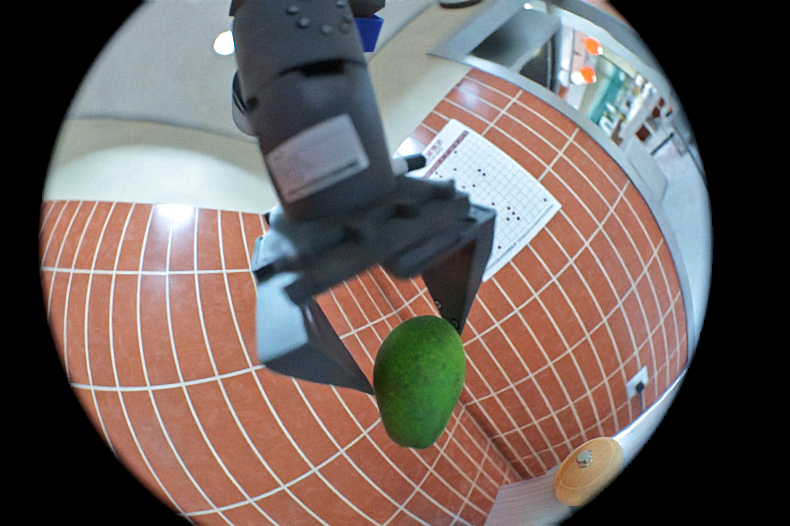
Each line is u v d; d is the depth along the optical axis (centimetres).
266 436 16.2
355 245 5.9
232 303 29.7
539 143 35.3
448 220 6.2
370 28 6.5
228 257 35.4
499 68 37.4
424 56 54.7
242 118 8.8
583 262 29.1
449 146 51.7
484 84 42.5
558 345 30.8
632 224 18.1
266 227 50.1
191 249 29.1
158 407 7.2
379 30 6.7
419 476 19.8
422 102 56.8
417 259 6.3
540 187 36.4
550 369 30.7
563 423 21.1
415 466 22.0
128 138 20.4
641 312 13.3
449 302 11.0
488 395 40.5
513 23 43.4
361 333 45.9
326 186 6.2
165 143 35.5
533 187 37.6
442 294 11.4
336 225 6.1
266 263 8.7
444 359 8.2
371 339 46.3
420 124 57.6
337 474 15.8
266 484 8.7
